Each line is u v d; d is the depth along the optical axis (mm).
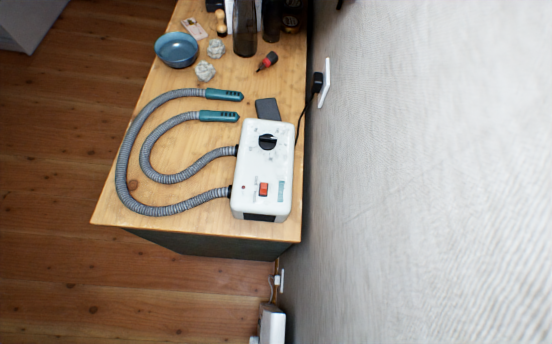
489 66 152
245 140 568
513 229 128
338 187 419
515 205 128
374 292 261
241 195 512
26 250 1157
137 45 1764
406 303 207
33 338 1027
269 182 531
